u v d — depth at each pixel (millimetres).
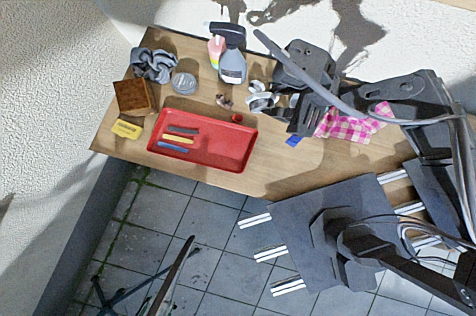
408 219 640
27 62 553
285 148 651
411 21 417
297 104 279
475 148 177
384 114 650
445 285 290
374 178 610
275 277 1390
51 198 833
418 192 609
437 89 171
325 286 595
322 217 595
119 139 651
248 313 1379
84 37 675
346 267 545
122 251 1397
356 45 526
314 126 286
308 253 599
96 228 1280
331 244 553
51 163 762
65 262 1118
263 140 652
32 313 1034
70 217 997
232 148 647
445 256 1399
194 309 1380
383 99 199
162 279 1389
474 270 195
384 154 650
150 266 1393
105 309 1147
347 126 649
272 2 466
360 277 543
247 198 1416
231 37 430
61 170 821
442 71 533
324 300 1384
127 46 874
